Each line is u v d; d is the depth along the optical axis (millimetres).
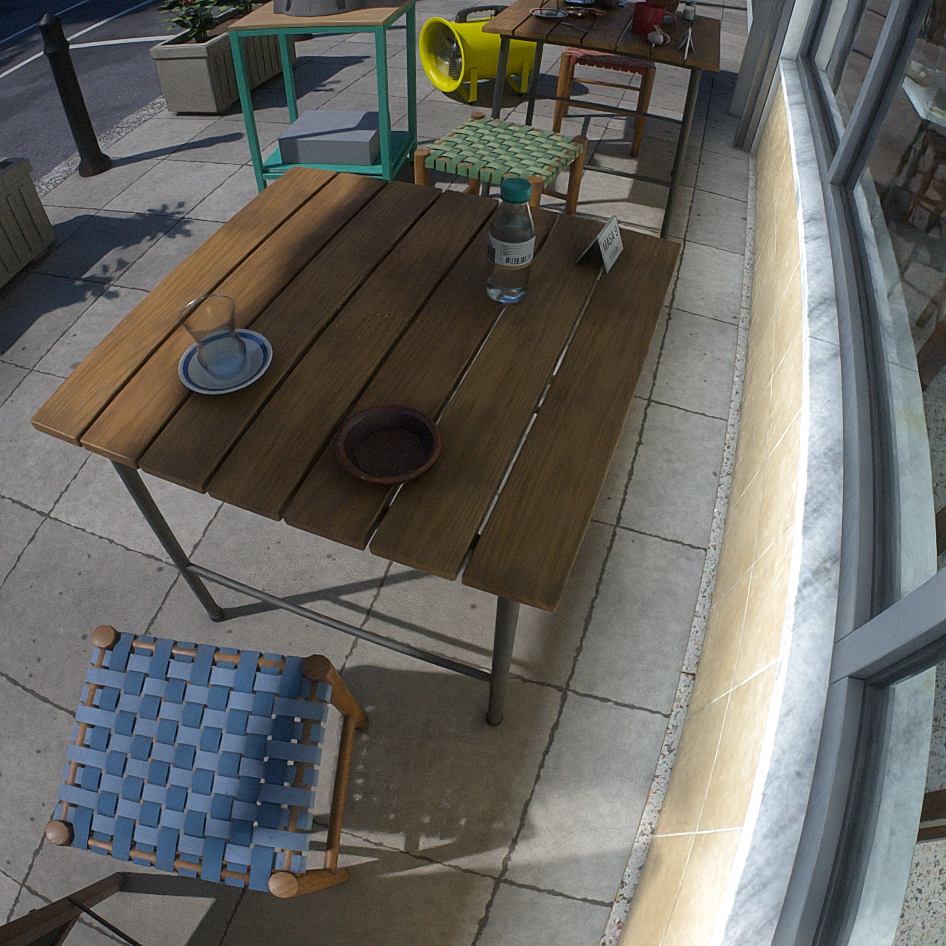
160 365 740
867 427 905
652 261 876
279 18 1549
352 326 780
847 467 901
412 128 2136
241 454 670
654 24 1429
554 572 606
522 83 2624
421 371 740
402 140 2115
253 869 671
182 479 650
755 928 565
